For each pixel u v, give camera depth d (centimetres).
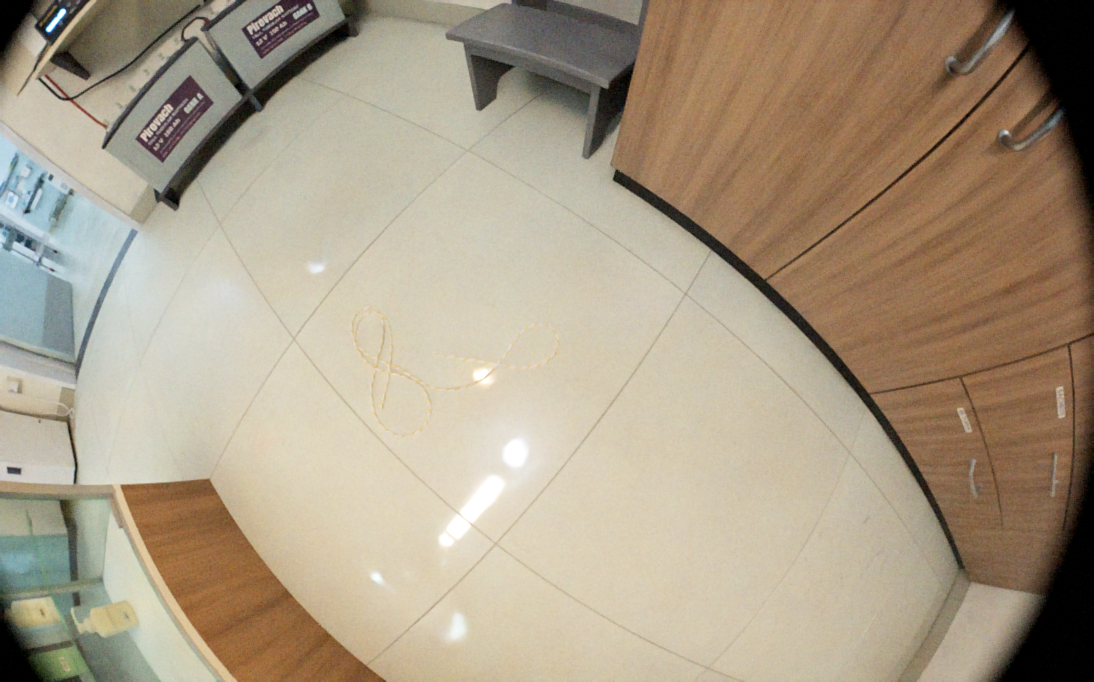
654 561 49.9
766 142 31.8
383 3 92.8
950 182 12.2
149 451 57.9
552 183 69.0
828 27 13.6
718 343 59.0
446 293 63.9
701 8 22.4
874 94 14.9
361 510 54.6
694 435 55.2
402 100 79.9
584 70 46.2
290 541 52.8
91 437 59.4
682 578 48.5
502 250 65.5
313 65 93.2
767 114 28.5
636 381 58.2
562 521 53.0
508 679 44.4
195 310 67.6
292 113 84.5
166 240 76.7
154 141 55.8
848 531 45.7
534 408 58.0
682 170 47.4
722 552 49.0
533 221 66.8
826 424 53.1
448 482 55.5
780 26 17.8
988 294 12.3
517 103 76.4
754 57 23.4
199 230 75.1
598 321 61.2
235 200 76.2
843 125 21.1
